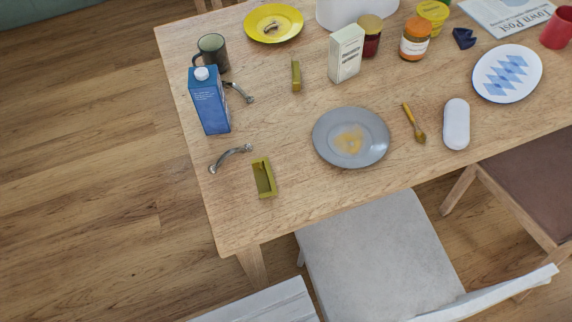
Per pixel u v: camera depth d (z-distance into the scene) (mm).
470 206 1703
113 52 2404
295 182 957
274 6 1318
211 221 913
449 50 1179
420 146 994
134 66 2322
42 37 2538
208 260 1638
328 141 1014
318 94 1113
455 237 1630
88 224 1763
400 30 1241
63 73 2329
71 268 1652
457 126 972
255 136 1043
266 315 822
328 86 1128
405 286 1092
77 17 2632
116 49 2418
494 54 1145
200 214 1758
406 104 1056
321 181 955
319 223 1211
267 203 930
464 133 960
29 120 2137
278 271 1594
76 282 1617
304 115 1074
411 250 1148
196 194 1816
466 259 1576
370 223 1201
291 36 1226
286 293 844
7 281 1635
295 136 1036
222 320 821
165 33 1302
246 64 1198
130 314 1534
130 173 1903
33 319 1542
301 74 1161
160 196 1822
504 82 1086
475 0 1292
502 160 1299
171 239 1700
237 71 1184
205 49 1168
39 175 1928
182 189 1835
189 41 1272
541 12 1242
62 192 1865
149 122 2075
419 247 1151
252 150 1019
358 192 932
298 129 1048
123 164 1935
